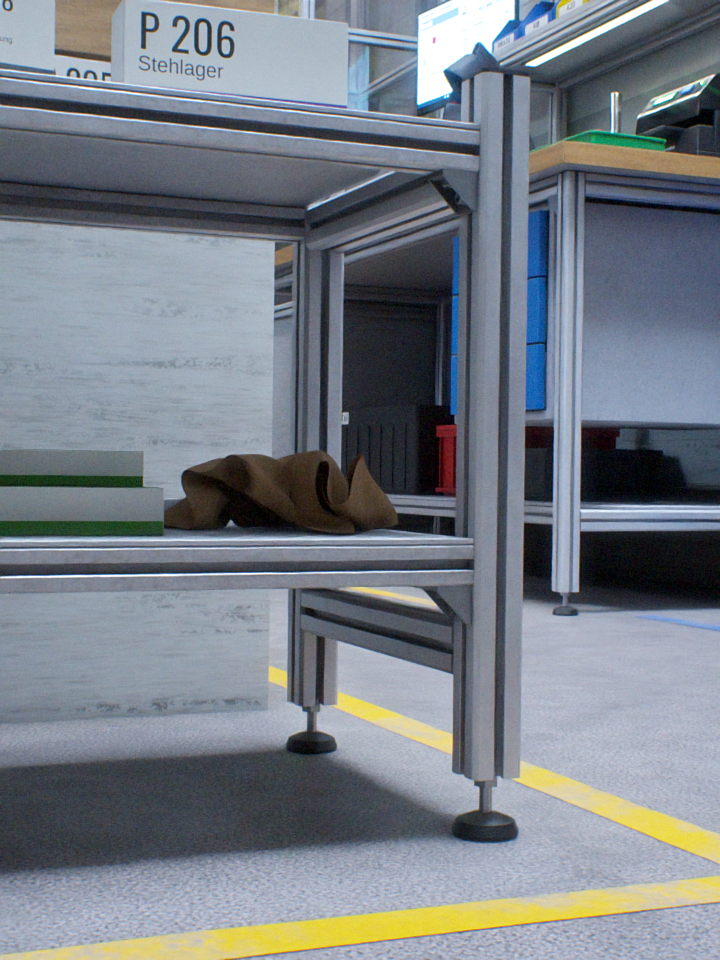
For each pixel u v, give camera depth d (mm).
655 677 2001
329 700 1434
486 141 1091
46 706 1591
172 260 1639
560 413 2852
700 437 3640
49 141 1154
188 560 1012
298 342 1445
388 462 4147
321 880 987
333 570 1062
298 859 1040
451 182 1087
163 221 1373
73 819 1149
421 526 5088
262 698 1683
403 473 4054
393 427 4116
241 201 1399
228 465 1159
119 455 1102
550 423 3184
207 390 1656
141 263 1626
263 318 1680
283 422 4858
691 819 1178
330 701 1435
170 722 1593
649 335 3011
